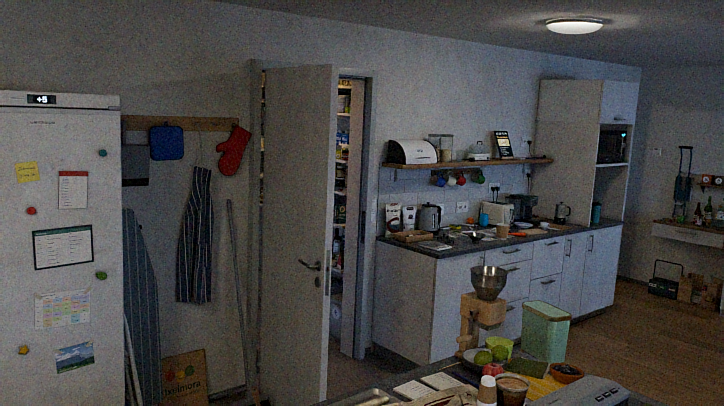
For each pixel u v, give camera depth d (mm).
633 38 4175
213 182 3536
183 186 3421
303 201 3167
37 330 2426
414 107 4497
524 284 4681
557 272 4966
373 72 4117
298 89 3167
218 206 3580
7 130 2255
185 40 3303
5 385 2382
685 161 6339
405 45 4346
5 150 2260
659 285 6374
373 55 4169
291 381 3405
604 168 5645
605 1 2865
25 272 2366
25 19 2805
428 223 4548
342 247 5087
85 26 2972
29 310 2396
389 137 4380
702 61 5620
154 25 3184
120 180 2548
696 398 4085
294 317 3332
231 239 3590
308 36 3807
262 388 3823
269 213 3600
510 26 3842
